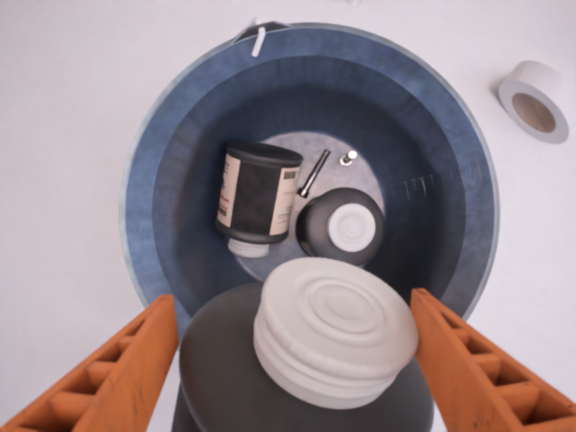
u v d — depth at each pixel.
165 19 0.590
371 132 0.514
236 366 0.127
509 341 0.592
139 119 0.591
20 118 0.591
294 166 0.486
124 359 0.096
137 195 0.369
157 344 0.118
